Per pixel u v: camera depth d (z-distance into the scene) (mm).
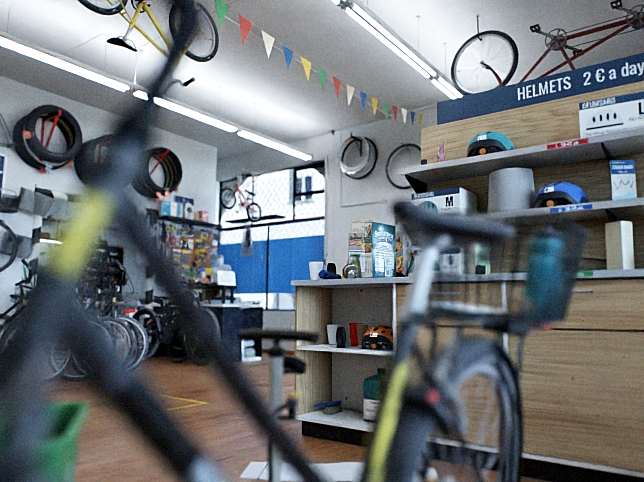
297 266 8506
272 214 8527
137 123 419
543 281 1104
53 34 5429
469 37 5417
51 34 5429
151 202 8039
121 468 2357
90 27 5287
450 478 1094
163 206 7955
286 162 8846
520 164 2643
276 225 8869
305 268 8480
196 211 8736
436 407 847
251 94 6900
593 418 2122
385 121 7762
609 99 2284
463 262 2670
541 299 1102
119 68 6185
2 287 6270
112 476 2244
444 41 5501
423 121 7386
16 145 373
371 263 2780
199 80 6491
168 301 465
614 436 2072
